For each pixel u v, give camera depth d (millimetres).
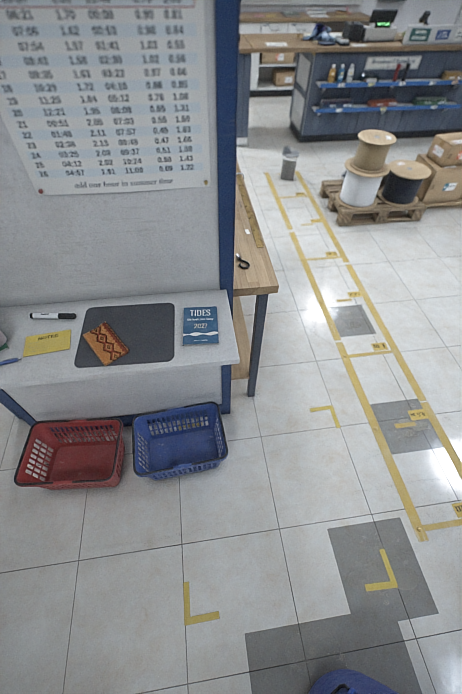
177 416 1809
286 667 1242
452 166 2969
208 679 1220
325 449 1755
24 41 585
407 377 2039
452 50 3582
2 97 642
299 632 1304
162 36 605
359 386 1995
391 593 1384
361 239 2915
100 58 617
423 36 3450
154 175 793
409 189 2894
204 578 1406
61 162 745
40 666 1234
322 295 2474
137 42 607
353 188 2863
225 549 1471
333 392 1968
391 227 3037
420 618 1335
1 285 985
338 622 1324
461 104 4030
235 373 1780
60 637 1284
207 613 1334
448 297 2481
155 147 747
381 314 2364
